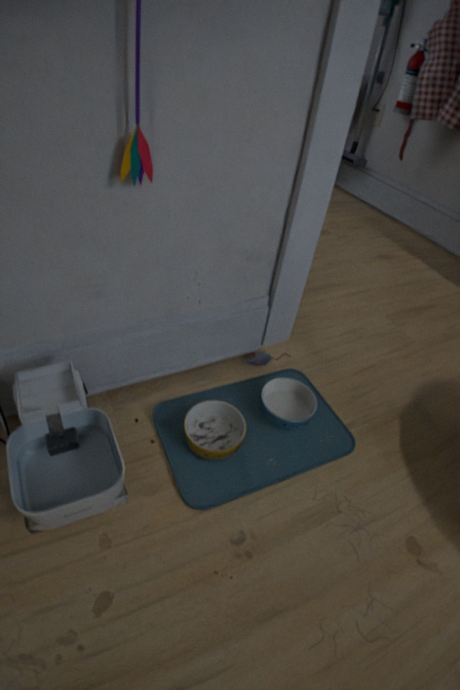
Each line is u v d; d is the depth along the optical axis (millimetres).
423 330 1204
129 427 809
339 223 1816
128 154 575
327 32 597
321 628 554
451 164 1637
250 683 488
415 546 667
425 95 1517
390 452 829
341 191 2210
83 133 547
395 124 1845
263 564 625
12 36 427
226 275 853
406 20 1606
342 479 766
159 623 540
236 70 581
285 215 819
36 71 467
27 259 631
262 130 670
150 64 524
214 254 801
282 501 718
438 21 1349
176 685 478
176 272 787
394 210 1970
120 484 636
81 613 536
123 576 586
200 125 617
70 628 517
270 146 697
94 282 717
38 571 573
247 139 669
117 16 465
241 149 676
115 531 641
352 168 2159
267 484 732
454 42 1364
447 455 835
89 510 629
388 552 656
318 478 763
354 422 885
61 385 686
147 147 578
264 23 549
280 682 492
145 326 828
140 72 526
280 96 641
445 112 1480
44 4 419
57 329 746
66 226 626
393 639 544
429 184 1766
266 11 538
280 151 713
